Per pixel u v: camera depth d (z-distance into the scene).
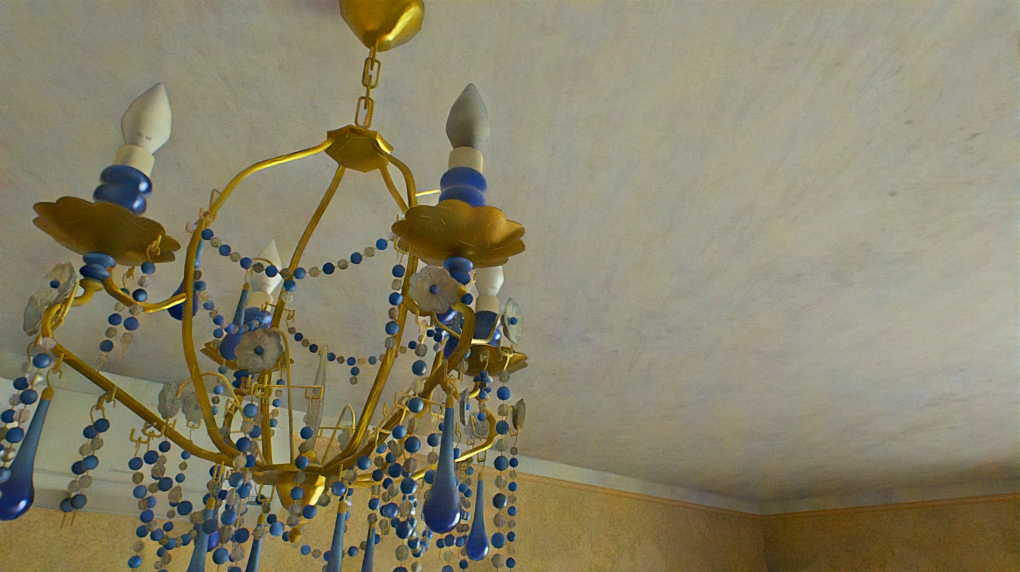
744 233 1.151
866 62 0.786
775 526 3.897
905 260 1.223
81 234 0.434
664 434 2.499
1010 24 0.729
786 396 2.016
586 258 1.250
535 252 1.235
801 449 2.669
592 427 2.431
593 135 0.923
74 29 0.773
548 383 1.962
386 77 0.831
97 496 1.731
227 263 1.310
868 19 0.729
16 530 1.732
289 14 0.745
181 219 1.161
